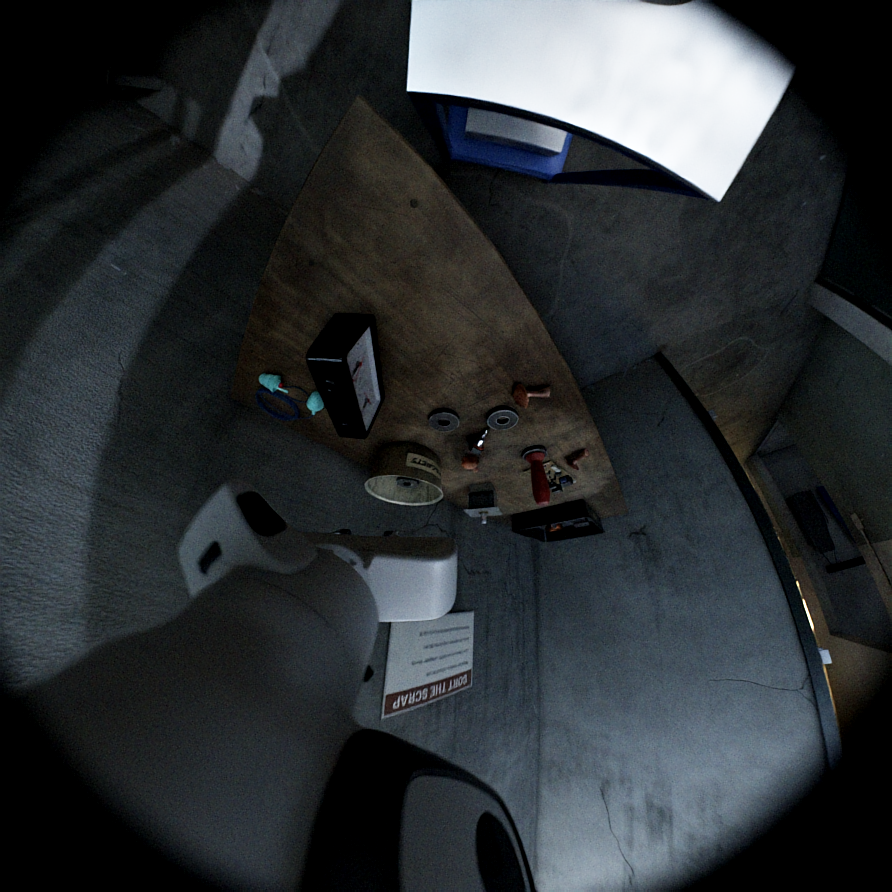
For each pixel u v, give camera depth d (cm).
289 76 30.8
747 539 53.6
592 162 49.5
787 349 82.1
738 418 141.1
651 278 77.9
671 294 81.1
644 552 79.4
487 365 31.5
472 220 17.2
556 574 101.4
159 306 30.9
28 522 11.2
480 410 39.5
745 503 58.4
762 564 46.8
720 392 122.8
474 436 46.0
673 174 13.6
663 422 95.2
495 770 45.1
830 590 89.4
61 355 17.1
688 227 57.0
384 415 42.1
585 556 96.3
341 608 8.8
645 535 82.1
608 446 112.0
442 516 75.0
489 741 49.4
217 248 42.9
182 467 29.8
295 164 53.3
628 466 100.3
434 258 20.4
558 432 43.1
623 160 46.4
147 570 21.3
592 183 34.5
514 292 22.7
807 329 67.9
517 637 80.2
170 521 26.0
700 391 125.7
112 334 23.8
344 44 26.1
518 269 86.3
